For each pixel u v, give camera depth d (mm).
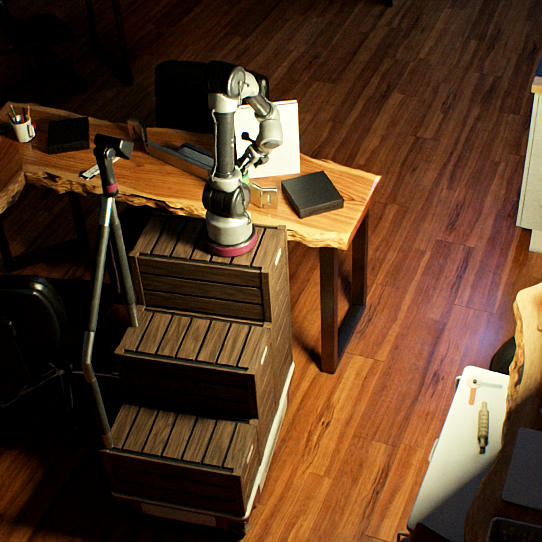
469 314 4071
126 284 3093
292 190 3482
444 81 5618
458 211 4632
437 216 4610
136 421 3203
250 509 3188
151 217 3325
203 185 3616
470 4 6439
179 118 4054
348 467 3487
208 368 3070
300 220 3414
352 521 3302
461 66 5753
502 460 2560
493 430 2756
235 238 3093
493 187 4769
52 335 3202
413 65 5788
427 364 3862
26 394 3719
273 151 3563
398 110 5386
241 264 3102
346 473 3466
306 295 4227
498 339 3945
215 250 3125
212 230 3096
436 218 4599
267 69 5843
